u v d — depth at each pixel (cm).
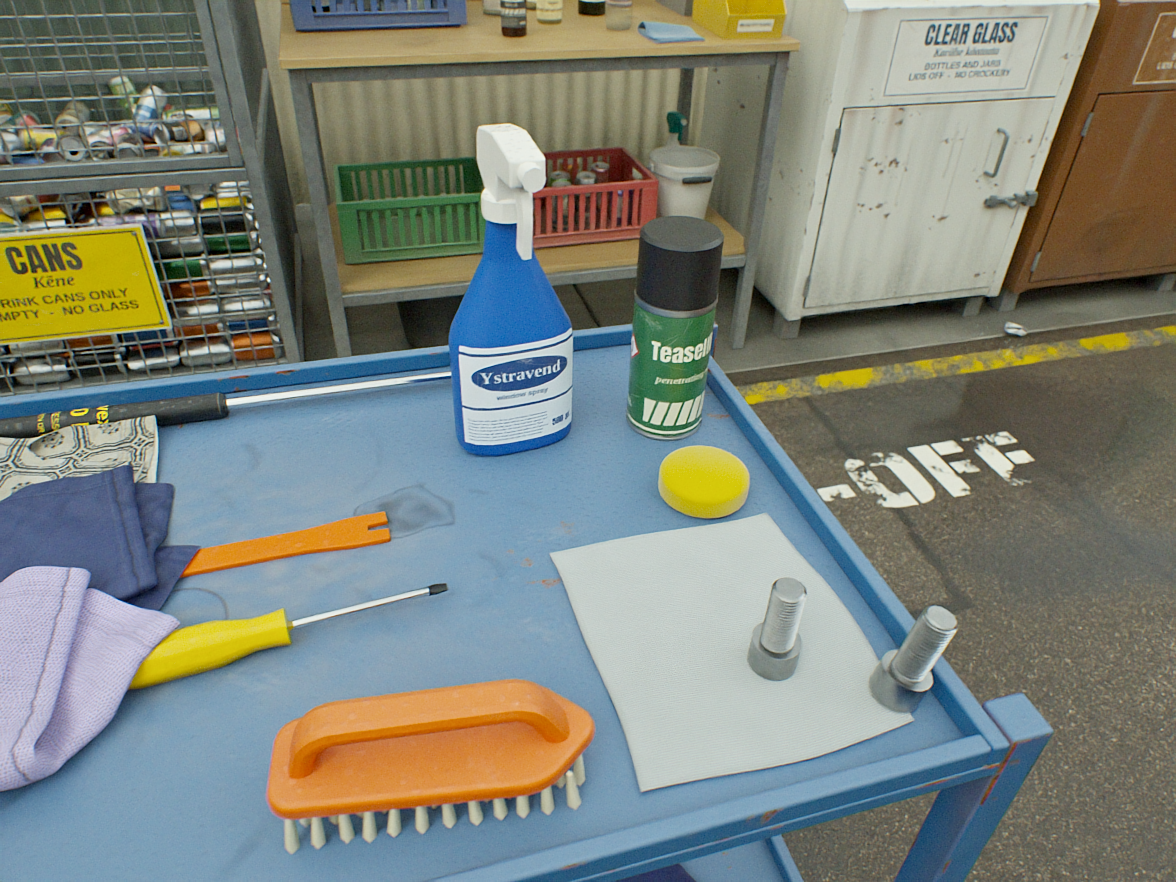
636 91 329.0
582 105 326.0
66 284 187.8
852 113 215.7
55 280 186.6
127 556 55.0
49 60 268.9
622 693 49.4
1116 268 274.6
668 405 67.9
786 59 205.1
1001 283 264.8
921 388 238.5
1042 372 247.4
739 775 45.7
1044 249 261.0
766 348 254.2
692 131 345.3
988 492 201.7
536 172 51.4
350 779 40.9
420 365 77.6
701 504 61.2
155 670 48.1
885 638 53.7
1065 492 202.6
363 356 76.2
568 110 326.3
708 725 47.8
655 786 44.6
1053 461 212.5
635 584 56.5
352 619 53.7
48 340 193.9
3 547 54.9
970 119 226.4
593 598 55.4
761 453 68.2
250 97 198.5
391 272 216.9
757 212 227.9
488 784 40.9
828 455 211.8
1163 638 166.5
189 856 41.3
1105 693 155.4
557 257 227.1
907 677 48.0
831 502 197.1
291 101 297.2
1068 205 253.4
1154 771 142.7
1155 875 128.4
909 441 217.6
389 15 196.7
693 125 344.1
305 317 261.5
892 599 54.0
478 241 224.2
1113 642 165.3
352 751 42.1
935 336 263.2
